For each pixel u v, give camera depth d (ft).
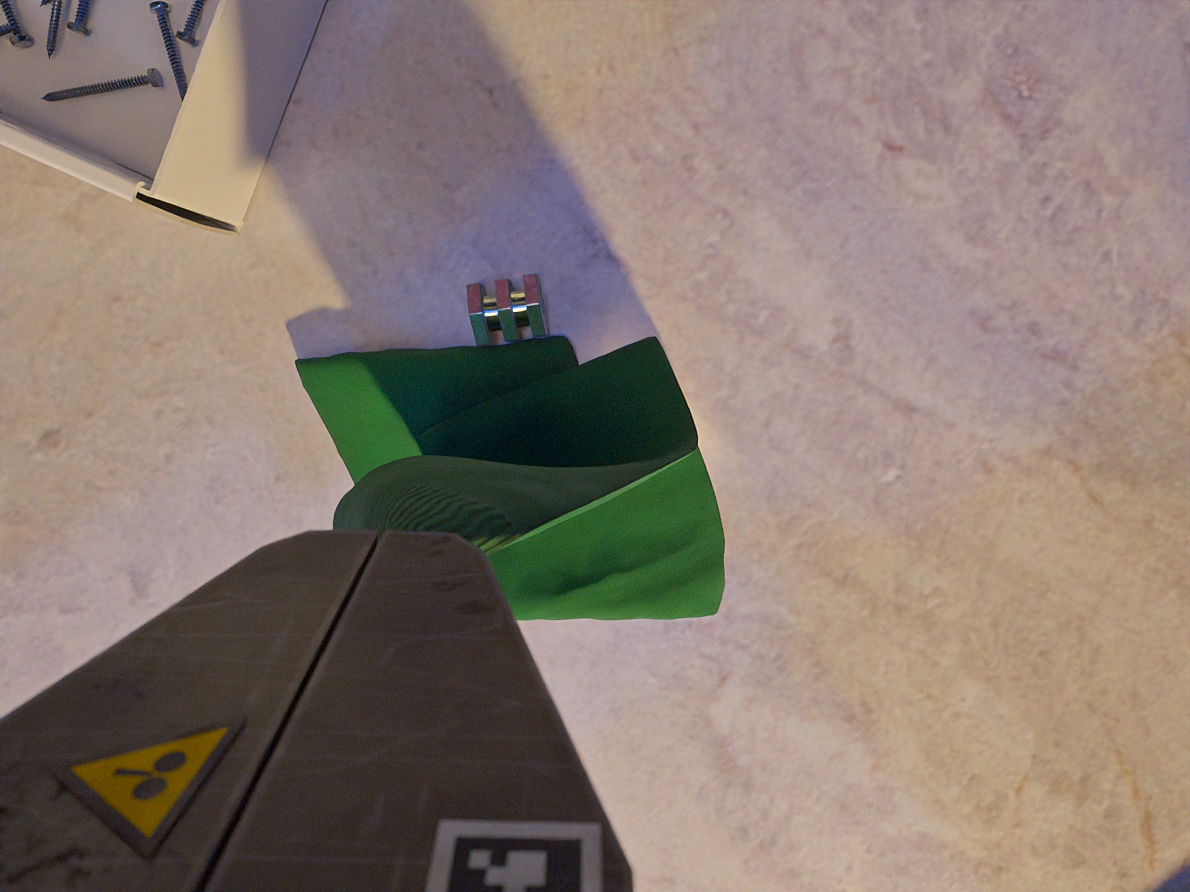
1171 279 1.023
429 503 0.483
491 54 0.998
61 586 1.076
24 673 1.089
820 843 1.109
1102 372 1.036
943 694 1.085
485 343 0.974
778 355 1.036
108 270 1.030
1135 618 1.072
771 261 1.023
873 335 1.033
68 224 1.024
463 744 0.266
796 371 1.038
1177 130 1.003
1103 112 1.001
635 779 1.101
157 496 1.061
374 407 1.012
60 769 0.250
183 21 0.991
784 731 1.092
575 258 1.024
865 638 1.077
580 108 1.004
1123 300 1.026
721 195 1.015
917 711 1.088
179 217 0.884
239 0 0.822
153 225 1.023
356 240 1.024
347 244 1.024
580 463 1.030
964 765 1.096
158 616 0.326
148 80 0.984
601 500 0.965
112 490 1.061
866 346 1.034
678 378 1.040
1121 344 1.032
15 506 1.064
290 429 1.051
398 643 0.313
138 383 1.045
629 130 1.007
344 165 1.014
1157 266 1.021
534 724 0.276
